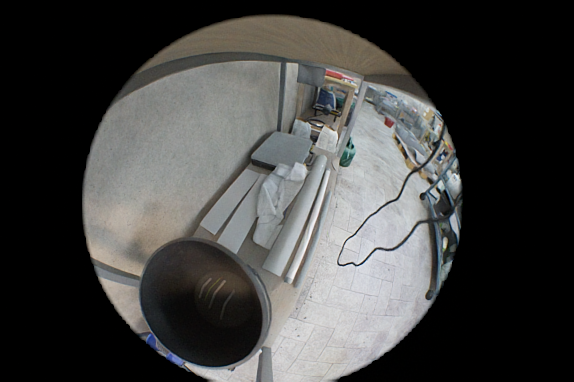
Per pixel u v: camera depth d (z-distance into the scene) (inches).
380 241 30.30
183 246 10.44
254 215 21.57
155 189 12.44
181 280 12.39
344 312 20.91
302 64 19.42
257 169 27.84
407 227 32.42
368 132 71.30
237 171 29.30
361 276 25.44
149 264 8.31
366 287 23.71
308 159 30.40
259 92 22.34
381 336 14.59
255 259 18.06
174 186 15.24
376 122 92.28
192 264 13.11
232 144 23.51
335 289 24.28
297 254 17.76
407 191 42.22
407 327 13.05
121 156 6.87
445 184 22.90
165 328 6.17
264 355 8.48
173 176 14.50
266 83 22.46
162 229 15.11
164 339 4.79
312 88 55.98
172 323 7.51
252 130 27.43
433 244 27.29
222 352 6.35
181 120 11.87
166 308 8.45
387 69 3.81
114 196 7.23
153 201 12.62
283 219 21.70
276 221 20.98
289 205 23.20
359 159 50.56
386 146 63.59
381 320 17.65
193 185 18.68
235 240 19.16
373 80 9.01
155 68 3.86
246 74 16.30
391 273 24.72
